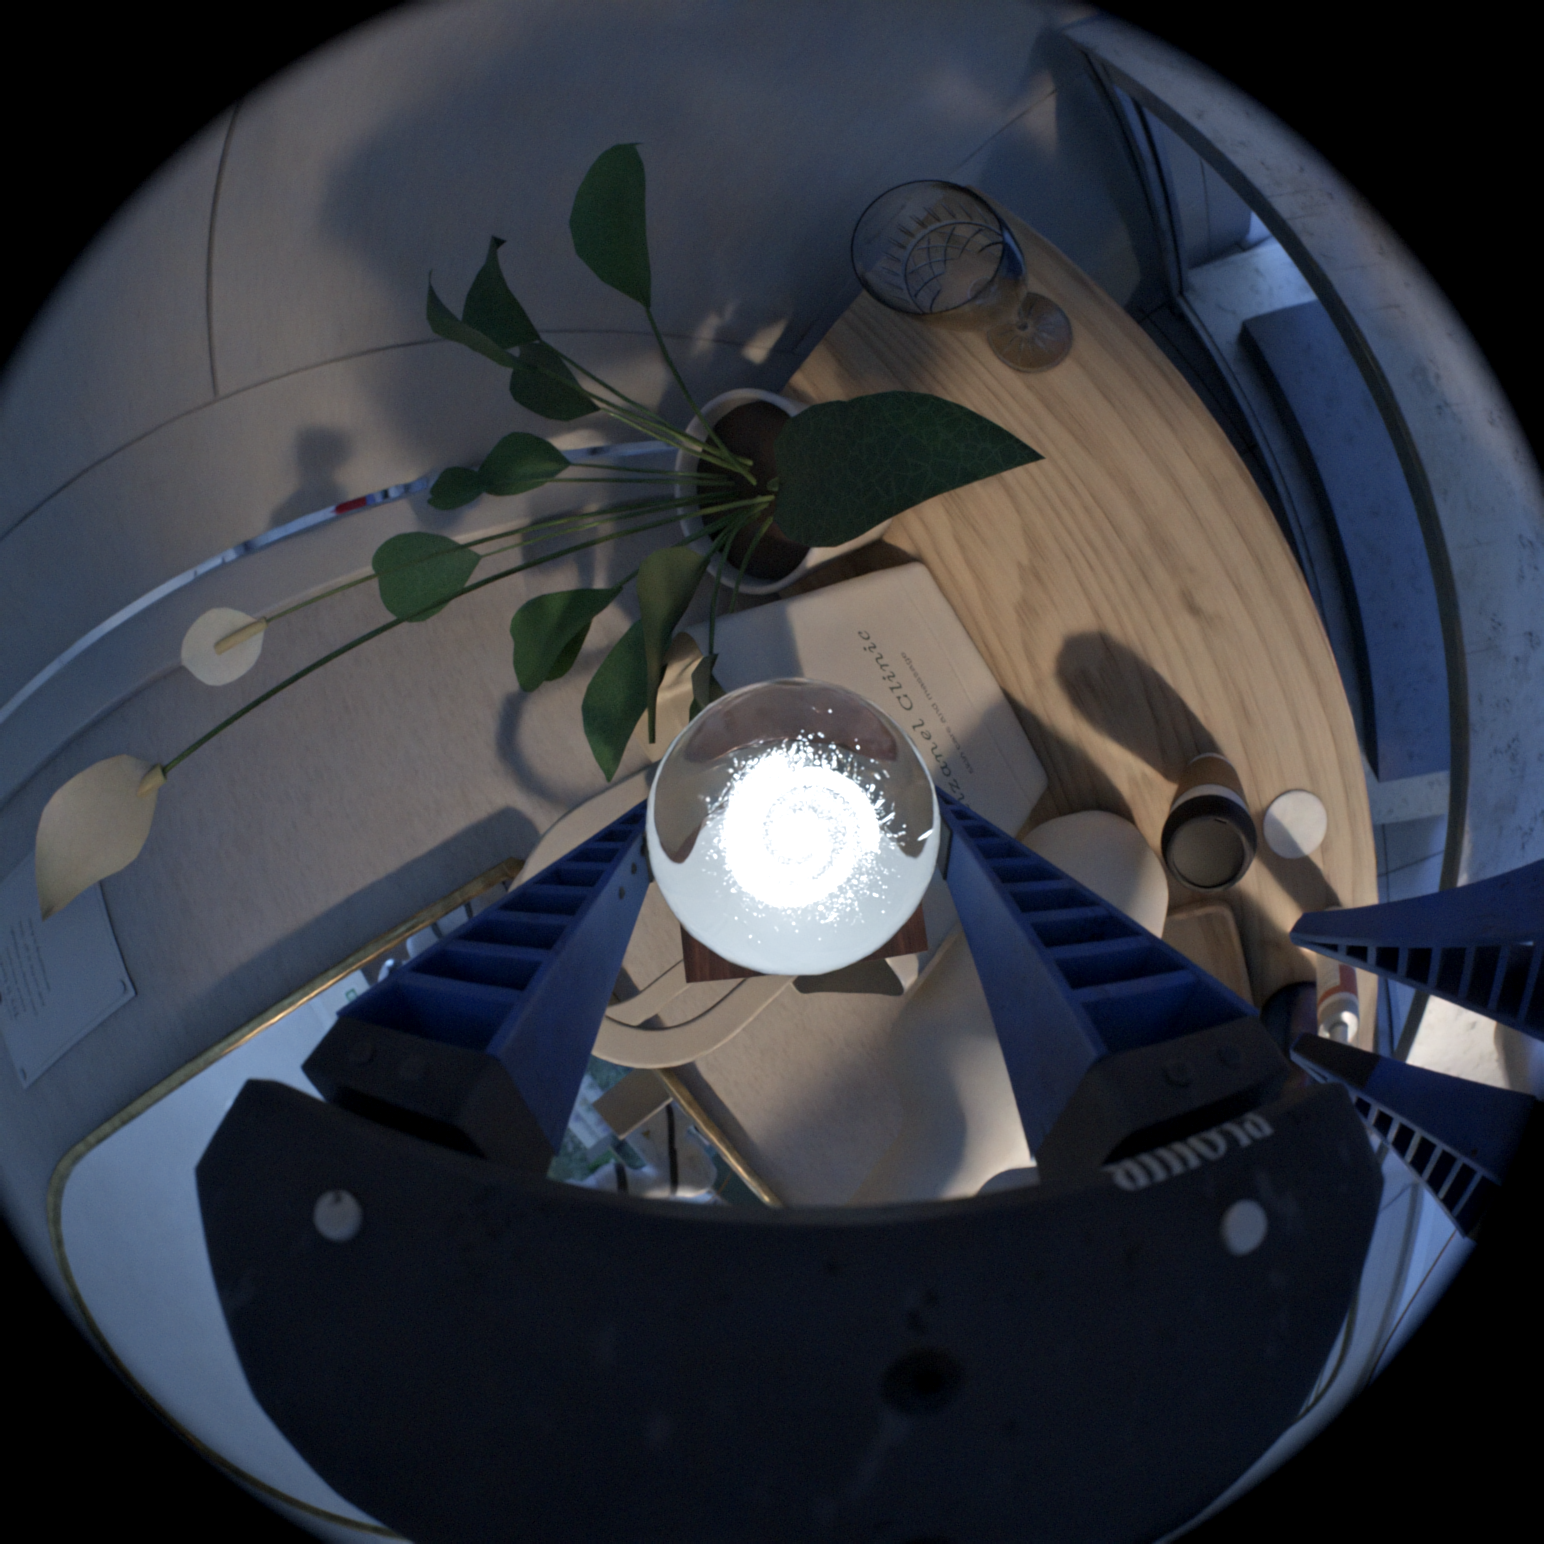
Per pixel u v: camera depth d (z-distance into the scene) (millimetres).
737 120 144
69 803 57
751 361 448
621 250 157
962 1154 198
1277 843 254
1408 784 410
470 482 301
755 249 288
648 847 131
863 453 141
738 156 180
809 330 430
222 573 253
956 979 255
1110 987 64
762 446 319
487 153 109
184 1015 185
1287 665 213
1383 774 417
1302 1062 87
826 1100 410
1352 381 195
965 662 377
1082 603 313
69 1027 108
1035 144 164
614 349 346
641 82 92
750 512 323
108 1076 123
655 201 205
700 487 381
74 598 129
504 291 169
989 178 224
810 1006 431
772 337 420
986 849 116
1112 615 301
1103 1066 51
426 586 281
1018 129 147
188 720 233
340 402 226
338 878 278
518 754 369
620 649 309
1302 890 245
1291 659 209
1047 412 259
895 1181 195
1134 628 292
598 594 327
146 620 206
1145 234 293
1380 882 563
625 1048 180
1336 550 400
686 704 360
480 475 298
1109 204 241
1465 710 97
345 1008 64
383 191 97
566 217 190
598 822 201
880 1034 459
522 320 192
